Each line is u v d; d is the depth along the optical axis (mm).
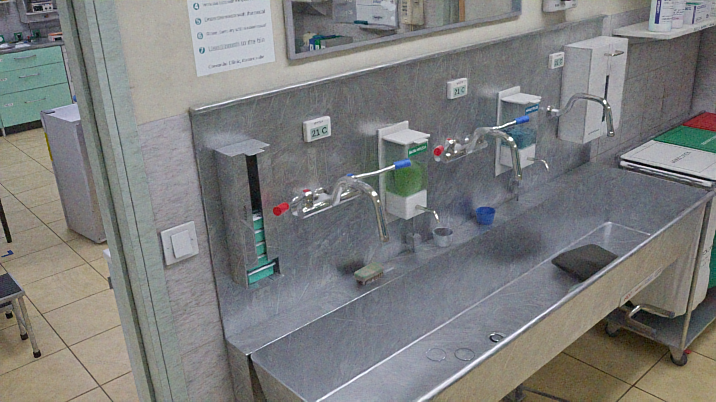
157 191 1428
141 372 1614
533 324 1653
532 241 2355
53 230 4517
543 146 2446
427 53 1875
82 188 4126
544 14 2242
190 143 1451
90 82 1300
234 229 1525
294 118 1614
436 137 2006
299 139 1643
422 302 1998
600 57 2328
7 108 6751
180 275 1528
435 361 1903
